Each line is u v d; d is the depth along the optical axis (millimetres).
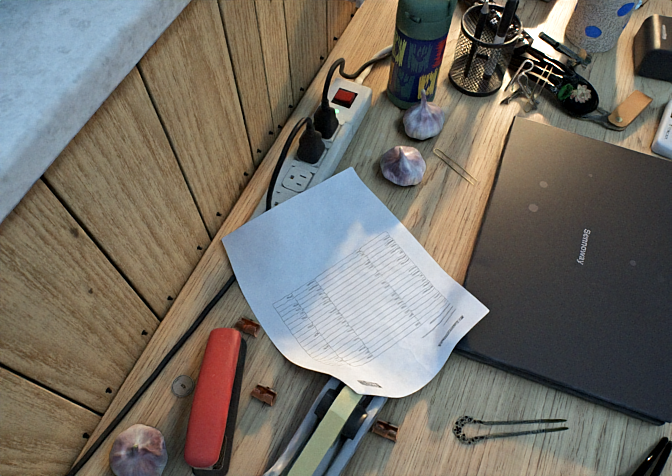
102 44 336
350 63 812
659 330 587
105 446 554
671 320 593
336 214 682
